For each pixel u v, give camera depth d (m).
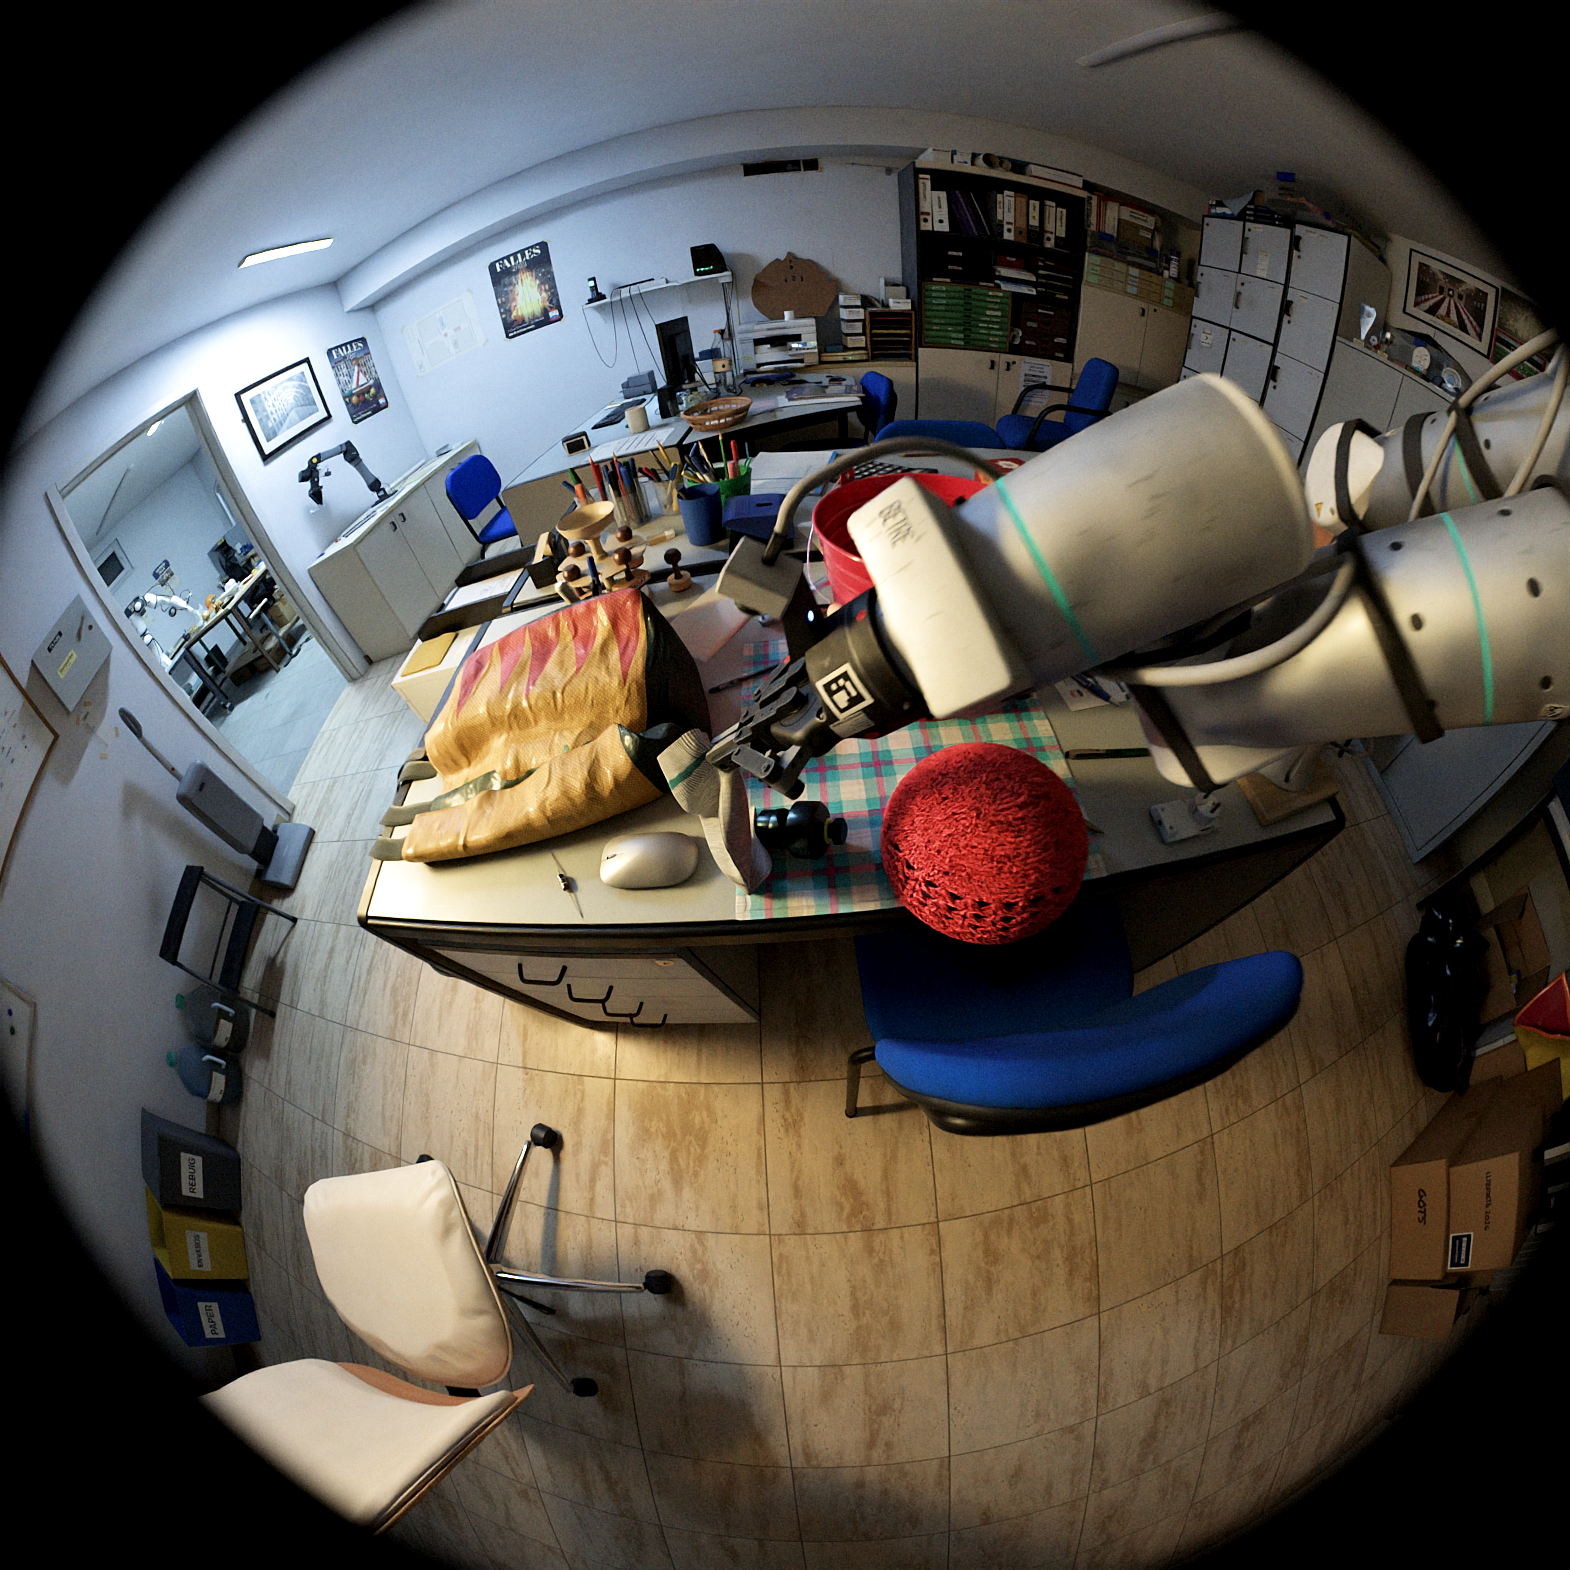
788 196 1.491
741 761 0.300
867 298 1.982
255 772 1.343
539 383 2.257
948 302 1.831
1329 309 0.614
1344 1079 0.690
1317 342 0.794
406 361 1.803
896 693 0.237
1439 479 0.101
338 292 1.025
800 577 0.243
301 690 2.210
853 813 0.514
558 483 1.385
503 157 0.706
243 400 0.791
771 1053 1.024
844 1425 0.447
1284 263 0.665
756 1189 0.840
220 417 0.701
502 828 0.488
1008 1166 0.820
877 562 0.190
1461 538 0.062
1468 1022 0.454
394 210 0.660
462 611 0.999
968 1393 0.475
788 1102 0.956
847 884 0.469
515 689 0.539
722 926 0.455
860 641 0.234
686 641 0.695
